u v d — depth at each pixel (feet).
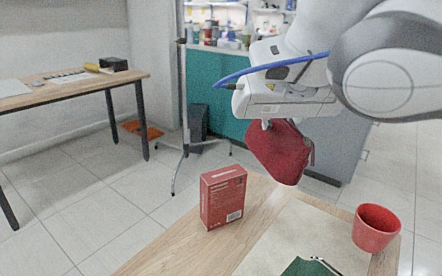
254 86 1.220
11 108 3.726
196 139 6.881
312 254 2.021
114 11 7.537
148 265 1.901
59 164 6.462
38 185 5.663
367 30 0.622
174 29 7.195
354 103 0.708
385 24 0.592
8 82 4.677
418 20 0.557
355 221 2.049
